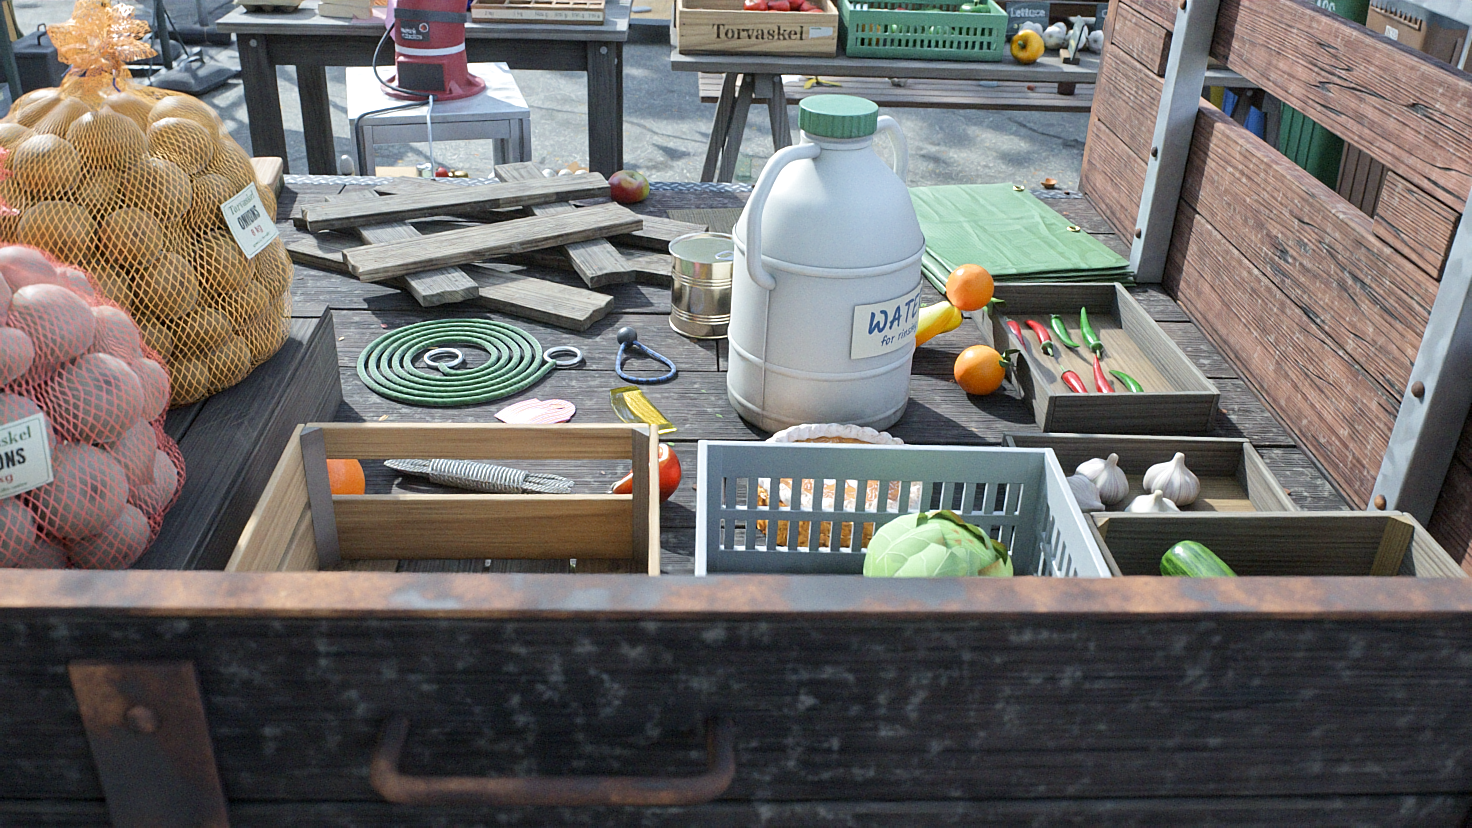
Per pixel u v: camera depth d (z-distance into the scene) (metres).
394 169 3.669
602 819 0.614
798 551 1.138
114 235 1.026
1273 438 1.415
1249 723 0.600
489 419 1.392
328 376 1.356
